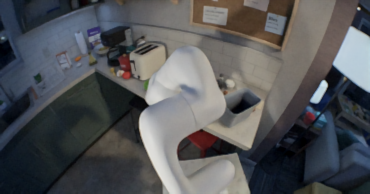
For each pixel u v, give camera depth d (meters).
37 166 0.800
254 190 1.240
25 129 0.668
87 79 1.140
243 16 0.658
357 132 1.554
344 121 1.705
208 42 0.877
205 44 0.897
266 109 0.943
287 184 1.248
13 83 0.727
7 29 0.514
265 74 0.795
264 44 0.686
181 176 0.249
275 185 1.258
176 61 0.252
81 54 1.314
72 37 1.200
